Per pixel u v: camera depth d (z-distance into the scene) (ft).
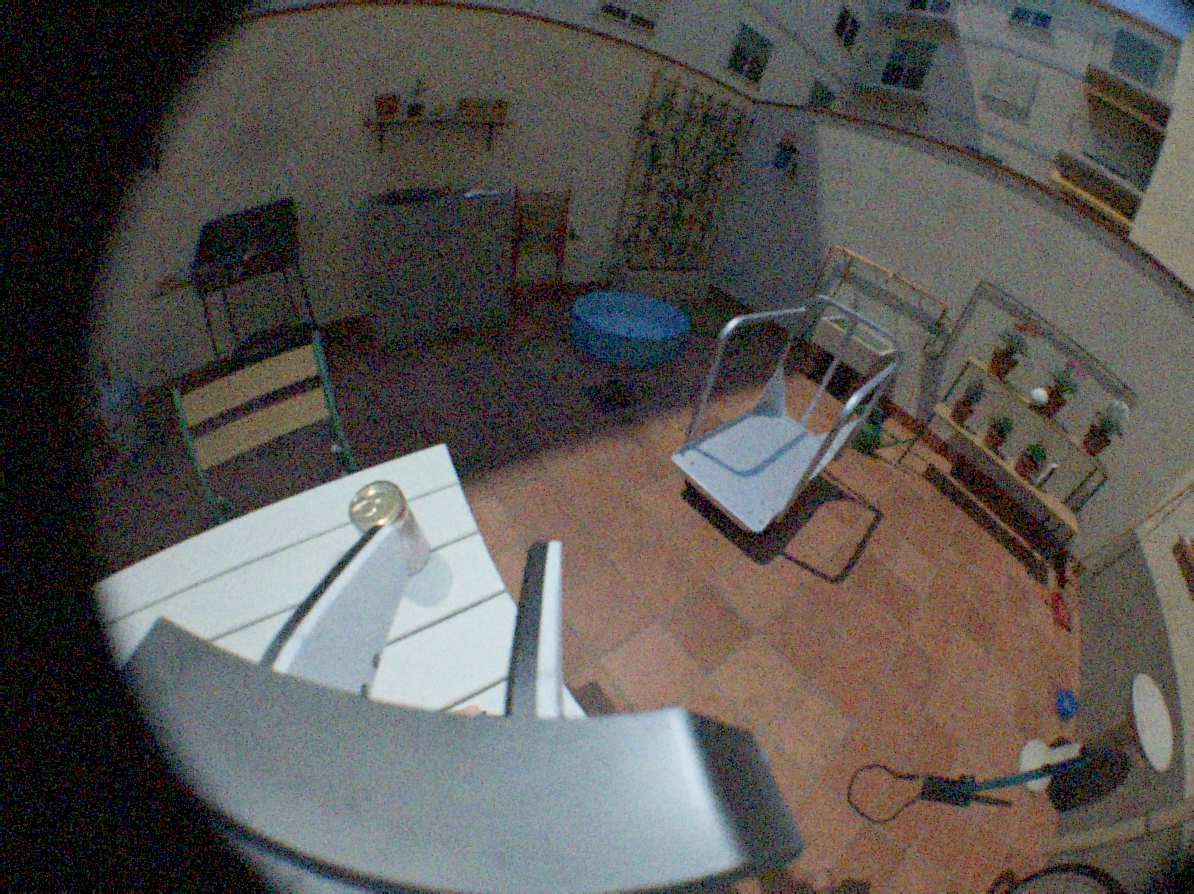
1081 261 4.602
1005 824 1.843
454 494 1.473
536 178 6.436
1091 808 1.364
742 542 4.690
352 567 0.173
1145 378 4.155
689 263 11.511
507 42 3.760
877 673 3.565
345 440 1.882
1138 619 3.147
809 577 4.516
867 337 8.764
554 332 7.479
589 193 7.591
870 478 6.619
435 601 1.081
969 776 2.223
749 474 4.947
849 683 3.414
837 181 7.890
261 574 0.713
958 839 1.814
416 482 1.430
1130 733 1.360
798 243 9.348
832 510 5.641
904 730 2.989
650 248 10.054
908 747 2.820
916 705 3.261
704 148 8.399
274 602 0.685
